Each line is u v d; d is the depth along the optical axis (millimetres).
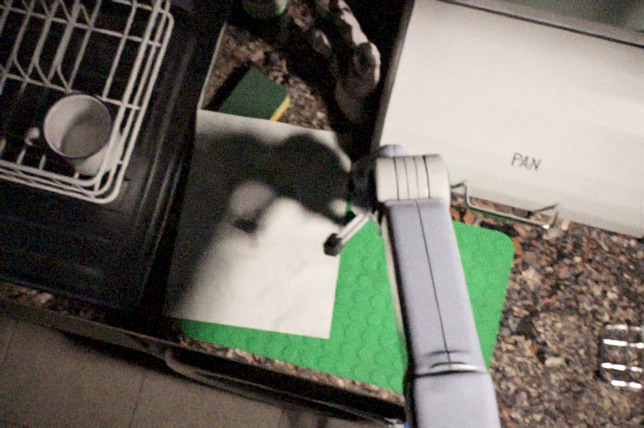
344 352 1169
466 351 739
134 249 1206
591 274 1196
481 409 708
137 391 2051
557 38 1085
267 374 1402
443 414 707
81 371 2063
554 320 1182
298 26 1288
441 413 707
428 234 828
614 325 1157
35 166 1242
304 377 1166
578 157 1108
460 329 755
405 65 1100
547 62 1083
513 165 1135
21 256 1204
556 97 1086
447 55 1092
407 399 730
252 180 1225
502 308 1186
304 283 1191
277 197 1220
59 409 2042
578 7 669
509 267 1195
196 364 1461
